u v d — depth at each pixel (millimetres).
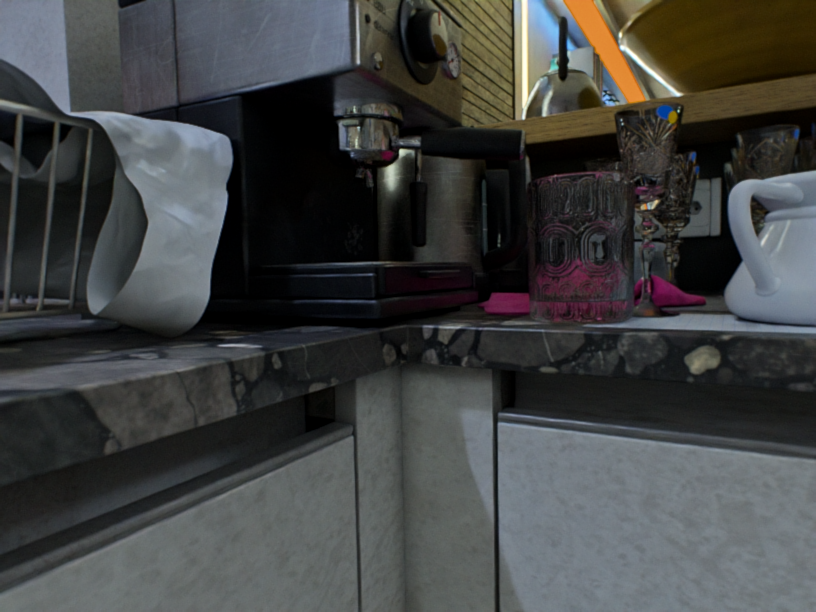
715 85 789
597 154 963
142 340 369
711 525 357
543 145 883
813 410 365
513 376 464
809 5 681
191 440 338
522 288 859
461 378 435
